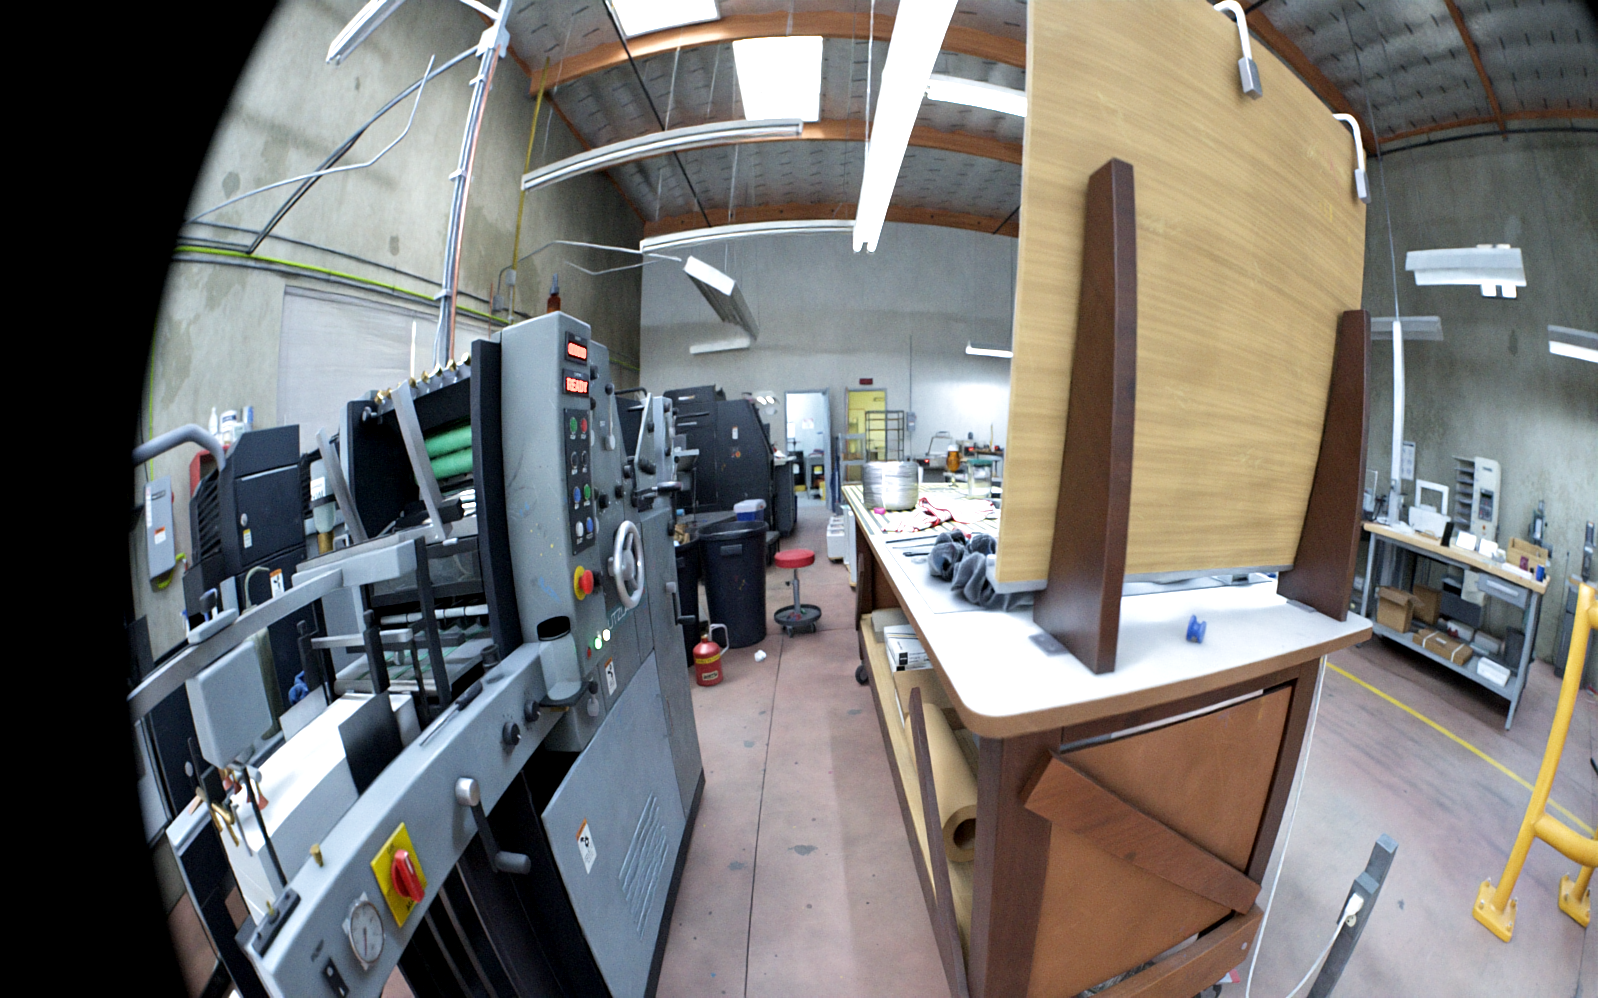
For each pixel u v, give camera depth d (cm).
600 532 99.3
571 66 305.2
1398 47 175.4
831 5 374.4
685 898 133.6
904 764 145.4
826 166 761.9
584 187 520.4
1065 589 57.1
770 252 919.8
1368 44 207.3
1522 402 228.8
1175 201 46.4
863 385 1040.4
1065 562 56.8
